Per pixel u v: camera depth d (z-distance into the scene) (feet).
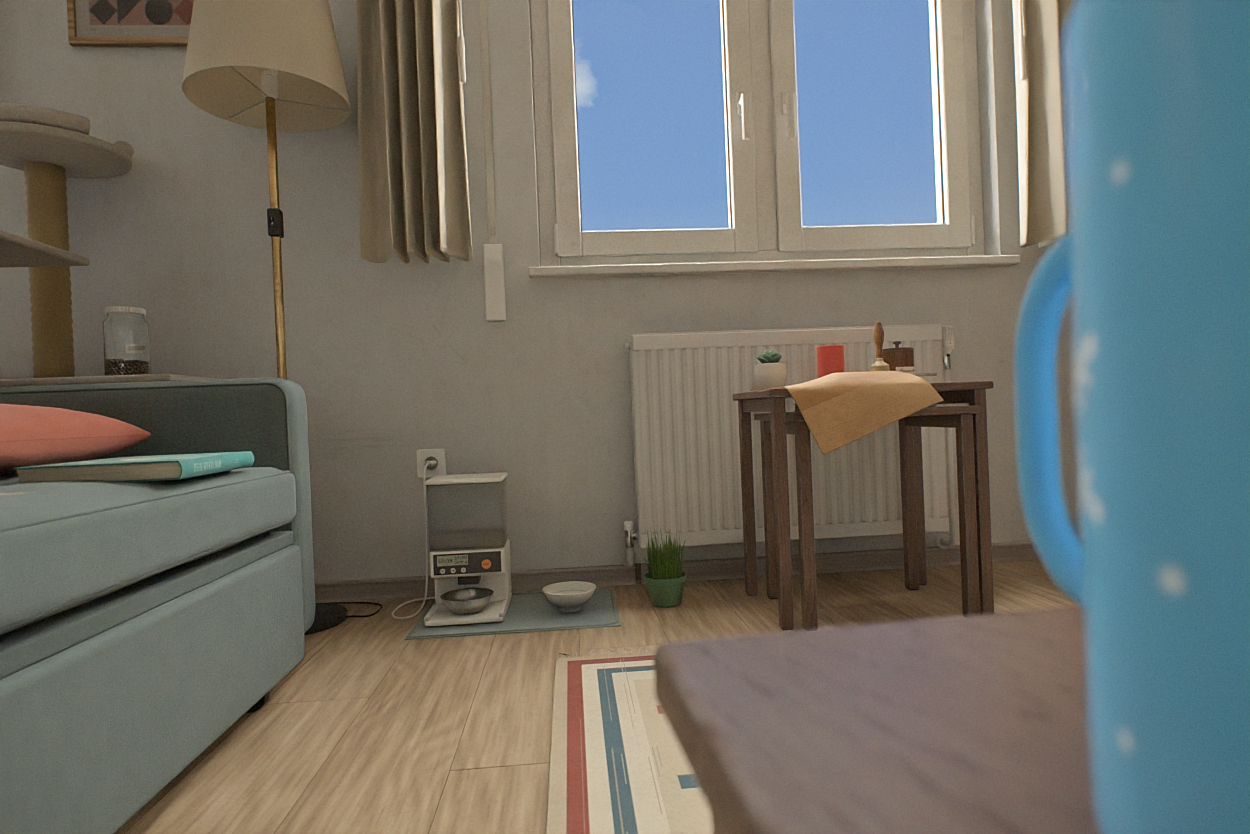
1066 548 0.532
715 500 6.621
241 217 6.610
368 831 2.887
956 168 7.348
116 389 4.524
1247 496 0.246
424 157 6.070
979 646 0.615
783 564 5.245
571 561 6.853
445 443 6.758
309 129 6.543
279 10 5.481
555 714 3.904
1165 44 0.269
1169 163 0.269
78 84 6.496
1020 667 0.563
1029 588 6.135
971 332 7.157
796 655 0.611
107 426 4.047
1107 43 0.301
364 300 6.697
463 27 6.762
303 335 6.655
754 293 6.985
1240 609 0.250
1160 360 0.277
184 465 3.196
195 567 3.442
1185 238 0.264
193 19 5.522
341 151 6.678
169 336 6.563
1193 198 0.260
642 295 6.900
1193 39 0.258
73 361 6.165
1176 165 0.267
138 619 2.863
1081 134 0.329
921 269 7.115
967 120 7.421
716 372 6.612
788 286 7.011
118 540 2.684
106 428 4.032
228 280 6.602
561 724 3.774
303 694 4.390
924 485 6.769
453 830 2.870
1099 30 0.307
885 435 6.742
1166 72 0.269
